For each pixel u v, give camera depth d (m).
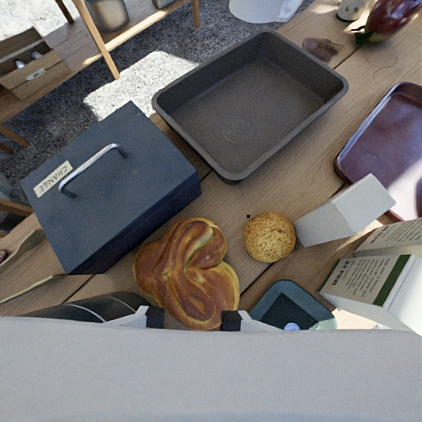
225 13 1.733
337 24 0.434
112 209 0.243
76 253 0.230
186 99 0.372
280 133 0.353
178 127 0.305
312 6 0.455
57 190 0.254
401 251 0.213
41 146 1.413
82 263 0.228
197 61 1.561
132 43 1.694
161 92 0.327
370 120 0.351
